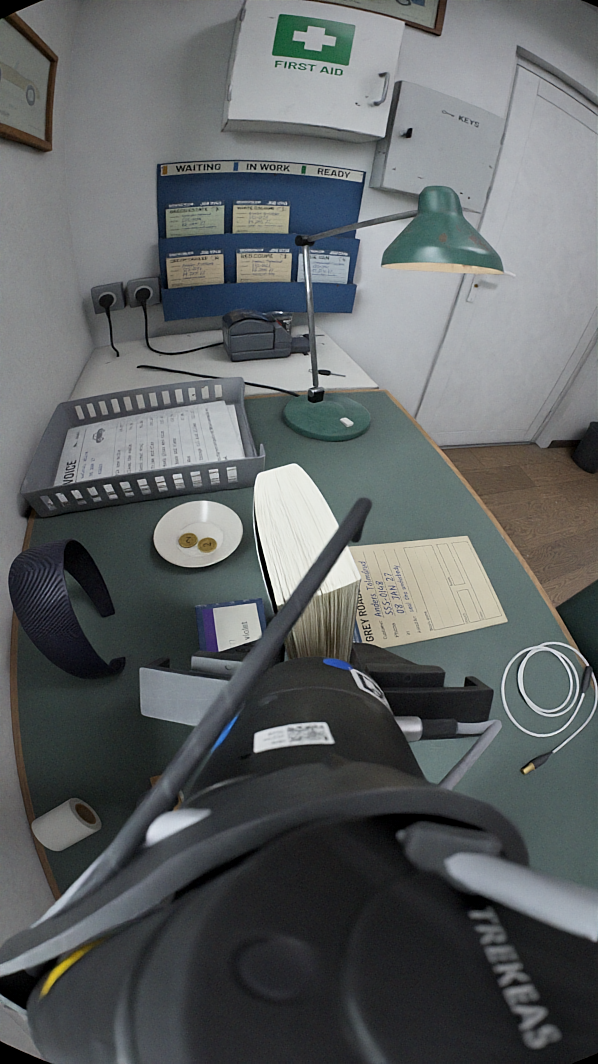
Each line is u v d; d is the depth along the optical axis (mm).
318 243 737
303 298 857
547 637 392
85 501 436
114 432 546
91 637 343
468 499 537
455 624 396
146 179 471
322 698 87
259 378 721
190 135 389
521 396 1619
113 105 234
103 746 270
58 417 517
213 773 56
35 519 434
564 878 180
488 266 253
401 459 582
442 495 536
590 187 579
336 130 393
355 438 606
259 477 224
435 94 291
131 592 385
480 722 128
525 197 674
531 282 1019
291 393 675
